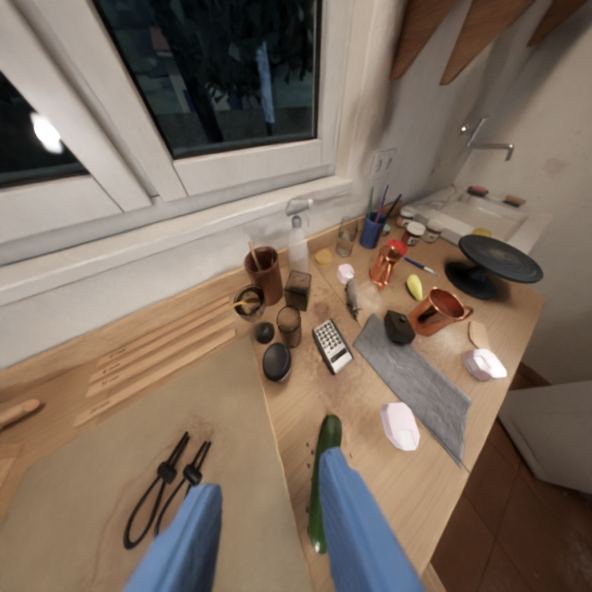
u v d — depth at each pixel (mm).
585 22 573
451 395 307
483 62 544
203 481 236
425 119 555
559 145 699
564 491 734
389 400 309
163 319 415
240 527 208
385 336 392
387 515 219
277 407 306
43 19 176
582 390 612
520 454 822
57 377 344
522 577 601
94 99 224
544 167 751
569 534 657
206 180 346
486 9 372
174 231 325
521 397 797
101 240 311
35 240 268
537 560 622
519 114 767
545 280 857
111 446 261
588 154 647
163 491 229
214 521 52
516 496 732
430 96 503
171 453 248
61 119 209
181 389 316
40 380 328
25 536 202
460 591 588
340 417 294
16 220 235
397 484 238
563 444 657
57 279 258
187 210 374
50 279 253
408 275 532
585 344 800
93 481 235
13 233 240
